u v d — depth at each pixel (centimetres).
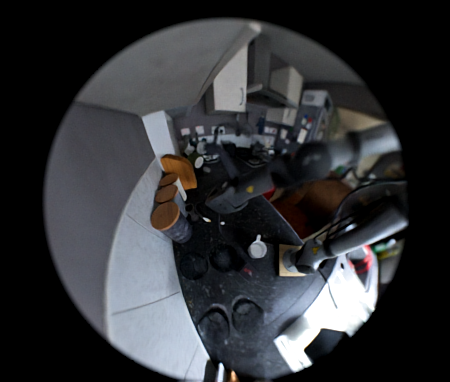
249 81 43.7
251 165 83.3
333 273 16.5
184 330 8.4
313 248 16.7
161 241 26.1
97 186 7.0
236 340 8.4
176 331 6.8
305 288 17.3
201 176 69.8
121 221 11.7
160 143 37.9
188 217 42.9
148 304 7.6
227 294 20.6
